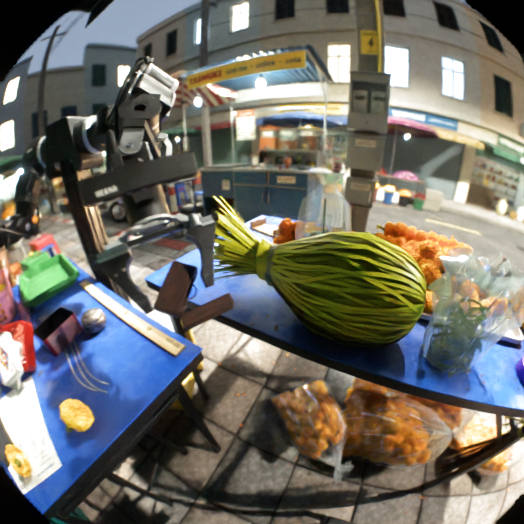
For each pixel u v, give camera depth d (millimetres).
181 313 269
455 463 469
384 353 369
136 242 240
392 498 551
